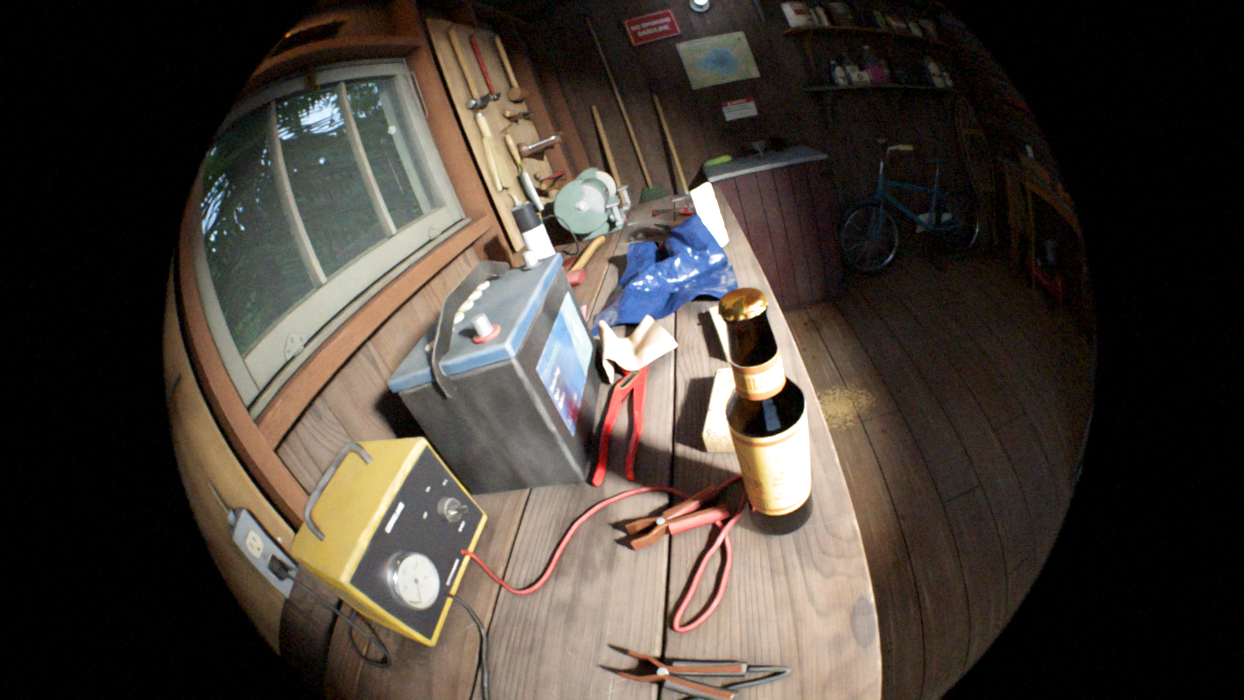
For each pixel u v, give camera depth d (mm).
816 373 1826
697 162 2343
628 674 256
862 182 2249
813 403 471
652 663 274
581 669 283
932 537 943
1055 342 1140
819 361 1886
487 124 1092
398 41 707
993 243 2098
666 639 293
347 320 629
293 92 444
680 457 478
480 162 1094
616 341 674
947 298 1865
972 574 727
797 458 292
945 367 1495
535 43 1950
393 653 312
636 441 512
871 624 229
